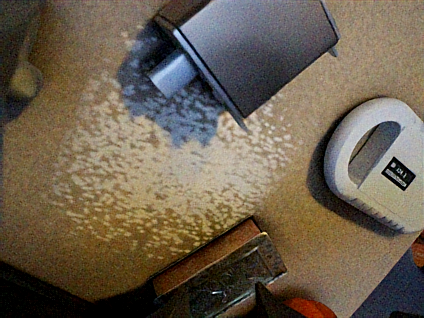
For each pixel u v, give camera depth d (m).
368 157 0.203
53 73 0.135
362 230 0.249
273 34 0.125
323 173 0.209
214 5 0.113
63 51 0.132
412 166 0.209
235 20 0.118
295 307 0.232
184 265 0.199
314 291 0.265
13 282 0.159
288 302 0.240
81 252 0.178
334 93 0.185
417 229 0.247
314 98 0.182
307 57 0.134
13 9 0.079
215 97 0.163
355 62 0.180
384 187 0.209
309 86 0.178
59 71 0.135
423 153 0.207
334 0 0.160
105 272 0.190
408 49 0.188
